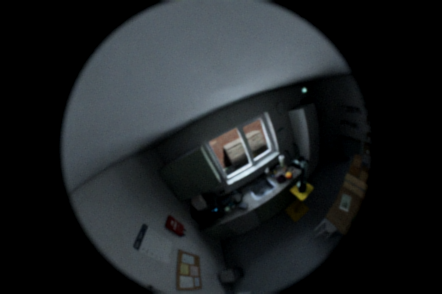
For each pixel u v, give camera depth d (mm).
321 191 978
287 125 1579
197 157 1152
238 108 1385
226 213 1304
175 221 825
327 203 634
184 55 121
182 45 88
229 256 929
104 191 257
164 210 830
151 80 142
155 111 317
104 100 68
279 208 1332
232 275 357
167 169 1132
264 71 357
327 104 1041
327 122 1309
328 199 673
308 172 1460
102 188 249
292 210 1219
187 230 920
